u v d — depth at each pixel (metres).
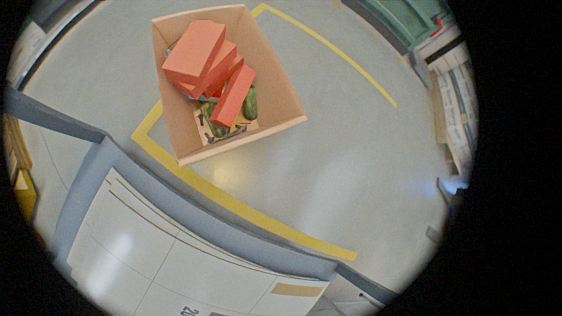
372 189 0.600
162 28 0.449
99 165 0.321
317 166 0.598
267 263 0.310
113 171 0.318
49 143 0.428
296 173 0.578
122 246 0.244
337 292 0.406
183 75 0.342
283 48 0.759
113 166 0.329
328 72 0.761
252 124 0.607
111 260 0.220
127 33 0.665
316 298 0.249
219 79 0.502
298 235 0.501
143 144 0.526
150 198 0.324
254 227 0.496
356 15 1.100
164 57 0.449
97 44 0.621
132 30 0.674
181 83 0.384
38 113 0.133
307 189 0.564
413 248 0.497
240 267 0.275
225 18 0.508
